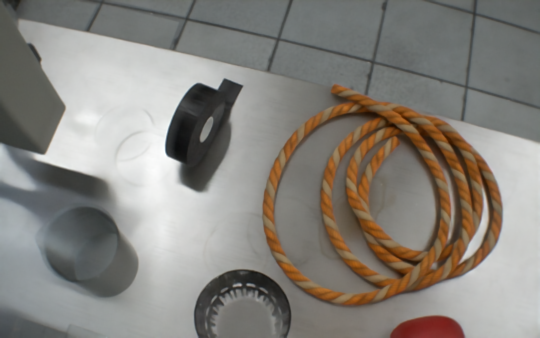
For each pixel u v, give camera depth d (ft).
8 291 1.846
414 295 1.847
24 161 2.031
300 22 5.823
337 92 2.088
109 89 2.145
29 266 1.881
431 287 1.856
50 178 2.006
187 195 1.982
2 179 2.004
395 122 2.009
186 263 1.891
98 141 2.061
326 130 2.077
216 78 2.161
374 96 5.490
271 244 1.876
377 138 2.023
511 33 5.808
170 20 5.837
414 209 1.962
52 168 2.021
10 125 1.496
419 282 1.806
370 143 2.014
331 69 5.605
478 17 5.881
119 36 5.765
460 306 1.830
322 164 2.027
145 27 5.805
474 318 1.813
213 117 1.941
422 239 1.920
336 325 1.812
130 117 2.099
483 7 5.936
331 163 1.983
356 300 1.798
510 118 5.408
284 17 5.847
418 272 1.789
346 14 5.867
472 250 1.904
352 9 5.893
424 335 1.561
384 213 1.957
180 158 1.866
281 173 2.014
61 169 2.019
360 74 5.584
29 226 1.936
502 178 2.005
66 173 2.013
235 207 1.966
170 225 1.941
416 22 5.838
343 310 1.830
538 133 5.347
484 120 5.397
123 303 1.837
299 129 2.036
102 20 5.848
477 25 5.838
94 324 1.809
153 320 1.817
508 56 5.691
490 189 1.962
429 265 1.802
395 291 1.781
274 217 1.952
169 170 2.018
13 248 1.905
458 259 1.810
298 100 2.124
